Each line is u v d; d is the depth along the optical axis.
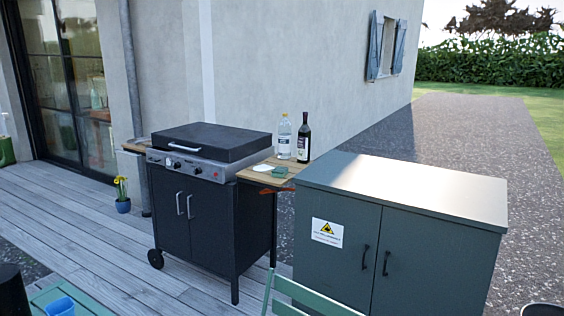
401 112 8.482
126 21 2.616
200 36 2.577
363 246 1.535
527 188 3.871
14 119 4.402
